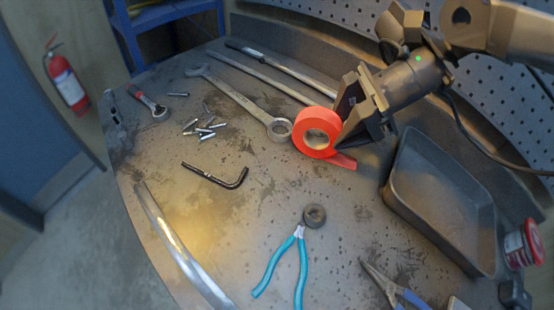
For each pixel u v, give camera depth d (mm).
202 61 532
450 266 216
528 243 139
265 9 571
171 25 1101
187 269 212
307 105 439
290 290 210
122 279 787
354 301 200
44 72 508
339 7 379
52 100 624
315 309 195
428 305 182
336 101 282
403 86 189
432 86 174
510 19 54
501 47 72
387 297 195
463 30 105
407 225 269
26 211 629
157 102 417
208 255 229
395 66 196
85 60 724
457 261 208
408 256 235
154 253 217
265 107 422
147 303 745
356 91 253
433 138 390
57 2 388
